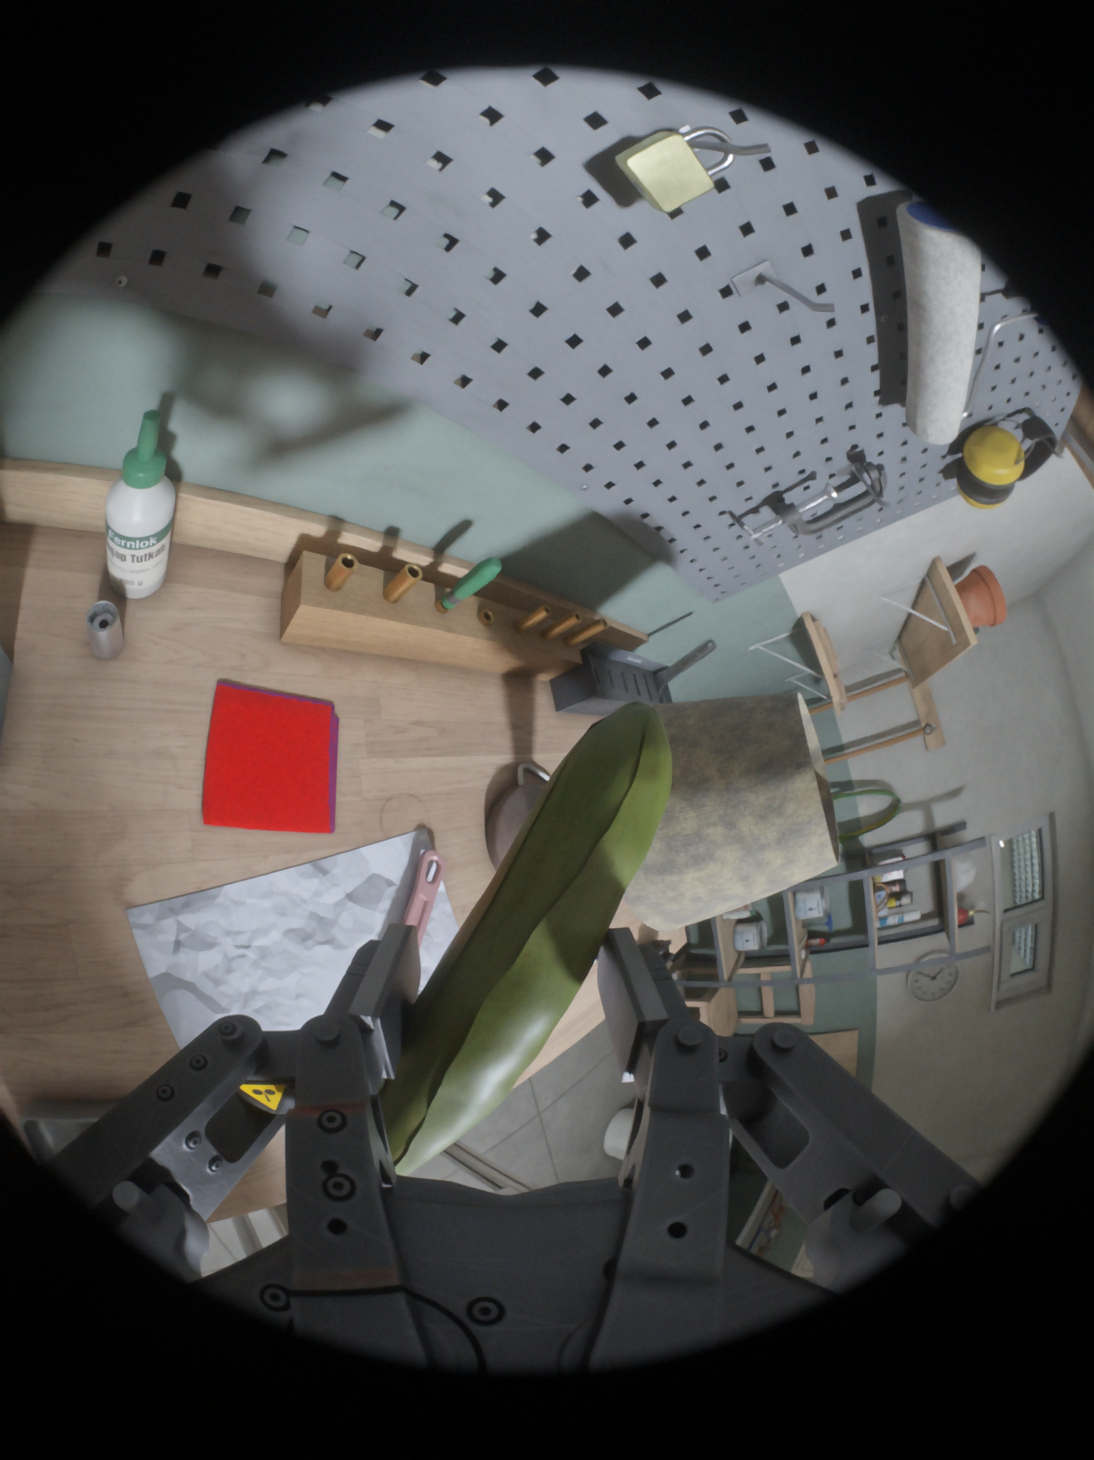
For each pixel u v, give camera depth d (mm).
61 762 187
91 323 82
